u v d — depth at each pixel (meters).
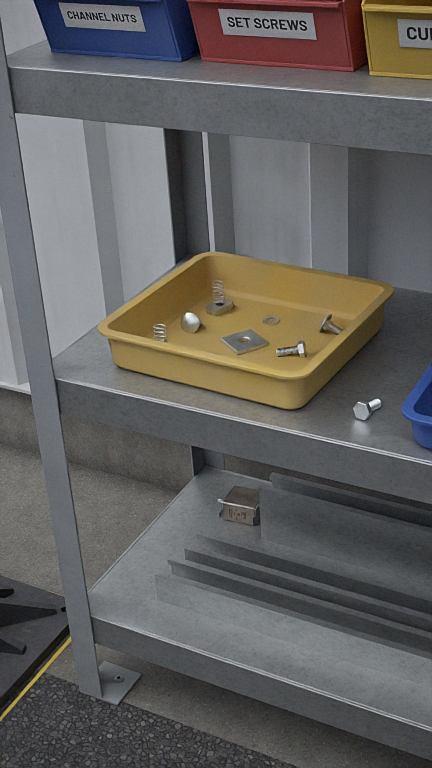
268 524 1.496
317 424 1.118
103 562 1.716
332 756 1.363
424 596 1.332
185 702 1.455
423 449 1.067
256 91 0.952
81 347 1.295
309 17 0.948
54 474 1.304
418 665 1.255
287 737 1.393
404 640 1.301
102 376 1.232
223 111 0.977
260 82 0.959
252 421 1.131
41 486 1.905
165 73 1.006
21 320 1.212
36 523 1.814
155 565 1.480
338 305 1.311
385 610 1.322
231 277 1.377
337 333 1.266
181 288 1.344
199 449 1.655
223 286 1.333
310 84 0.944
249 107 0.962
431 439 1.054
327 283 1.307
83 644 1.430
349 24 0.941
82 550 1.745
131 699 1.466
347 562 1.459
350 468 1.093
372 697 1.254
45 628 1.571
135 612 1.402
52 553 1.744
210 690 1.471
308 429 1.111
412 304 1.336
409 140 0.906
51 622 1.582
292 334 1.280
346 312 1.308
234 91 0.962
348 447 1.082
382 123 0.911
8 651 1.531
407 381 1.180
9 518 1.831
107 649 1.550
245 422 1.131
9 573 1.708
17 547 1.762
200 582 1.424
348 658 1.303
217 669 1.331
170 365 1.195
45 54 1.099
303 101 0.935
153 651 1.374
